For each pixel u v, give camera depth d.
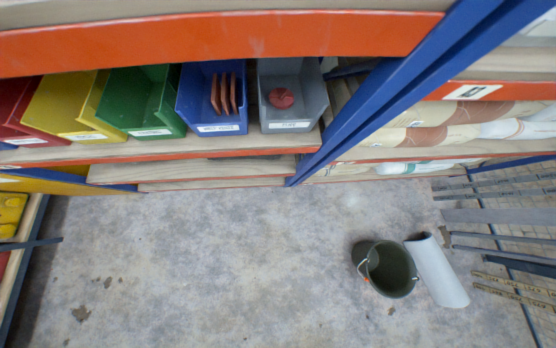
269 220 1.129
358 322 0.935
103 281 1.002
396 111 0.267
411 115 0.368
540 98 0.243
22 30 0.121
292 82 0.476
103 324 0.927
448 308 0.949
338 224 1.118
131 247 1.069
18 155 0.408
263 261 1.047
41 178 0.582
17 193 0.901
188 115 0.359
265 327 0.931
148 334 0.915
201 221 1.126
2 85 0.366
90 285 0.993
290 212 1.146
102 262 1.037
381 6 0.123
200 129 0.374
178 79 0.385
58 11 0.112
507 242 1.067
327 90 0.639
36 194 0.967
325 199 1.173
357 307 0.960
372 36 0.145
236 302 0.973
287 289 0.995
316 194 1.185
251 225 1.118
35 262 1.031
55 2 0.107
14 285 0.826
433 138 0.489
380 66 0.206
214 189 1.197
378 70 0.210
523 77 0.200
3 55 0.137
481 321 0.923
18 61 0.144
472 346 0.885
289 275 1.020
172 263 1.040
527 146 0.591
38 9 0.109
